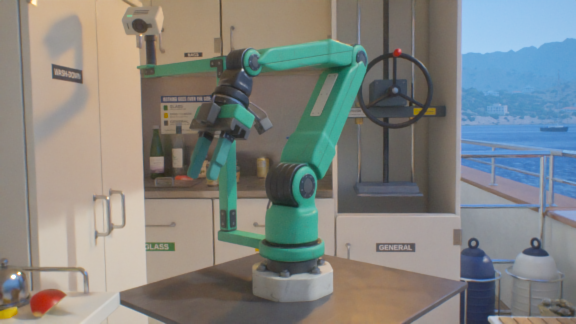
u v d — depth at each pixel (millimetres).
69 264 1226
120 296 1045
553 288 2480
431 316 2237
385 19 2448
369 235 2230
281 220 1037
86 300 943
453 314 2230
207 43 2459
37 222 1094
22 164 1083
